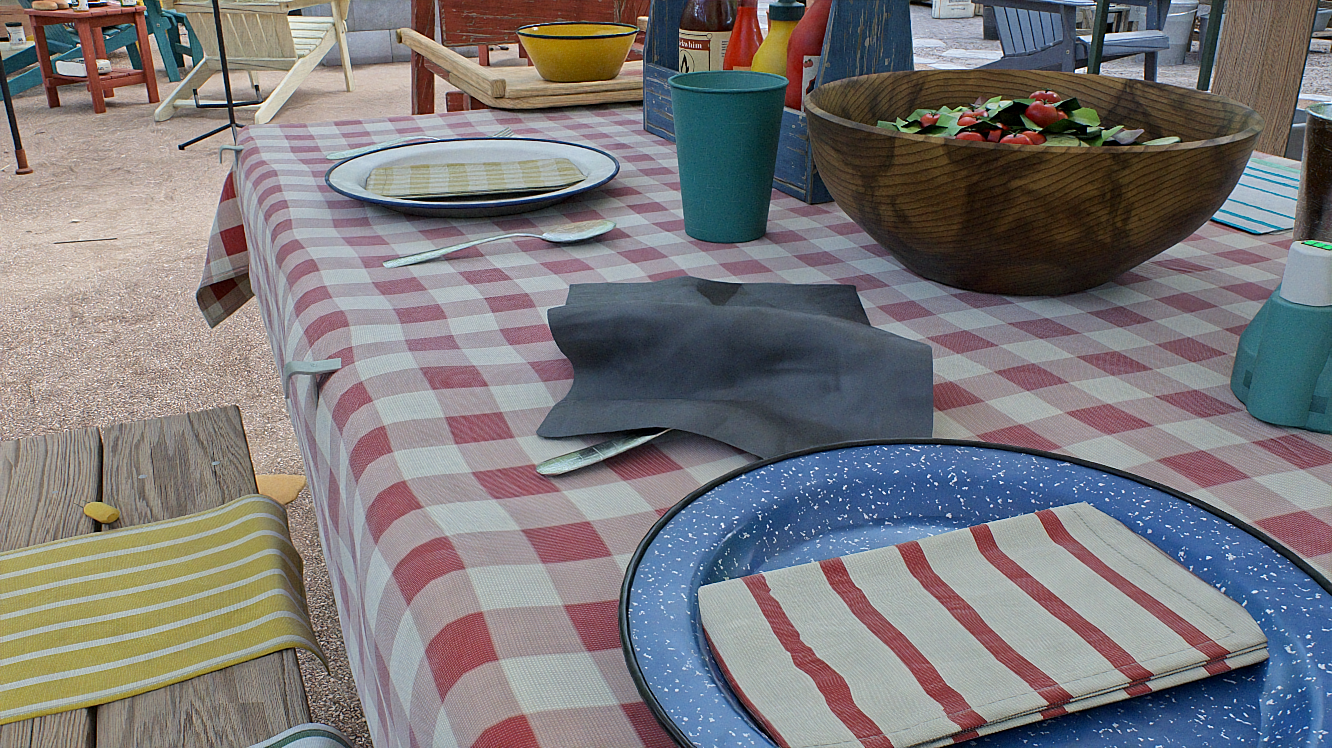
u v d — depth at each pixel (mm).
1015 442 561
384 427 568
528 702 375
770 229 906
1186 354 665
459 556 456
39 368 2554
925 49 7397
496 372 635
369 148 1151
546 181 1002
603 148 1183
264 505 1085
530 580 445
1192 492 515
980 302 748
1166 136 834
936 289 772
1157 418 586
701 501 467
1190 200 675
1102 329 702
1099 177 647
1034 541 452
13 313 2882
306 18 5802
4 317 2855
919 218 701
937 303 746
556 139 1225
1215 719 369
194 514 1074
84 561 1000
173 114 5362
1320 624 391
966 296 759
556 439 565
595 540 478
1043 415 589
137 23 5475
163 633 904
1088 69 3486
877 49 945
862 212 743
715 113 820
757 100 819
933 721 357
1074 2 4891
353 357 653
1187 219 689
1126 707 375
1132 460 543
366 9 6725
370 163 1040
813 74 971
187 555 1009
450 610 424
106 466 1166
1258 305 741
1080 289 751
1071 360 657
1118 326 707
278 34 5358
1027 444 559
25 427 2277
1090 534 456
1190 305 742
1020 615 408
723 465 539
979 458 503
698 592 414
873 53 944
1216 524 450
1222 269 810
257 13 5261
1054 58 5161
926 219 698
